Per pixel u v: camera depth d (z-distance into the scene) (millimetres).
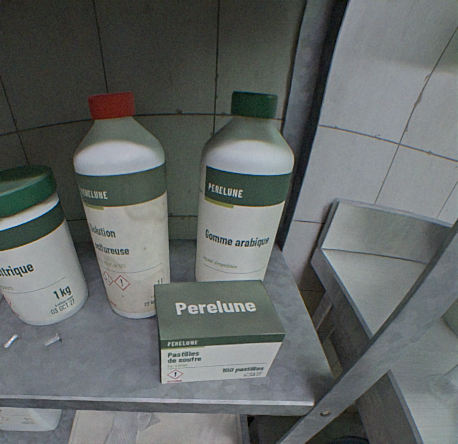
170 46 228
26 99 274
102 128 177
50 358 301
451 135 253
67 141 329
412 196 343
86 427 662
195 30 212
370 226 383
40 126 308
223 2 190
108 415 680
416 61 206
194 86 268
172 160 353
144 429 651
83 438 645
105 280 299
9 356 305
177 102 286
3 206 204
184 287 257
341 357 496
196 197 400
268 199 203
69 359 299
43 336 322
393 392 269
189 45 226
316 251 444
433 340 304
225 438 635
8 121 296
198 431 647
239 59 235
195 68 249
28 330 330
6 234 225
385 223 373
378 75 221
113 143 179
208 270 279
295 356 292
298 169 336
